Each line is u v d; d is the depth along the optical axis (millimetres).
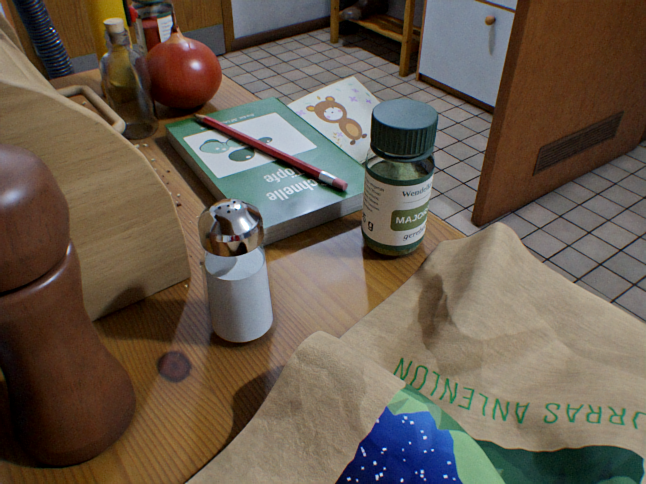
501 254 334
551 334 330
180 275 368
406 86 2628
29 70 353
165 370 317
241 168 449
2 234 192
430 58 2553
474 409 295
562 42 1532
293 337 336
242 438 272
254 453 267
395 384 267
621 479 232
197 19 2735
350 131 2053
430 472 241
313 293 364
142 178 314
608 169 2076
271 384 310
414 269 381
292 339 334
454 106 2470
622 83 1843
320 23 3196
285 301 358
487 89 2362
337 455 255
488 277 323
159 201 328
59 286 221
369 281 372
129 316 349
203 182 459
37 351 234
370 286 369
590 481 239
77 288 235
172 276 364
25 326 220
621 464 238
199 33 2776
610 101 1860
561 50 1549
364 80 2681
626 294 1577
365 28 3145
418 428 251
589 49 1626
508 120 1580
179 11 2662
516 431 282
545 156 1801
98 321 346
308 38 3106
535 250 1724
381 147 341
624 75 1822
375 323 339
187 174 472
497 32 2218
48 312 222
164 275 359
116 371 279
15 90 252
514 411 290
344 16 2851
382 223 370
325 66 2809
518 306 328
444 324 315
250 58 2888
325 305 356
